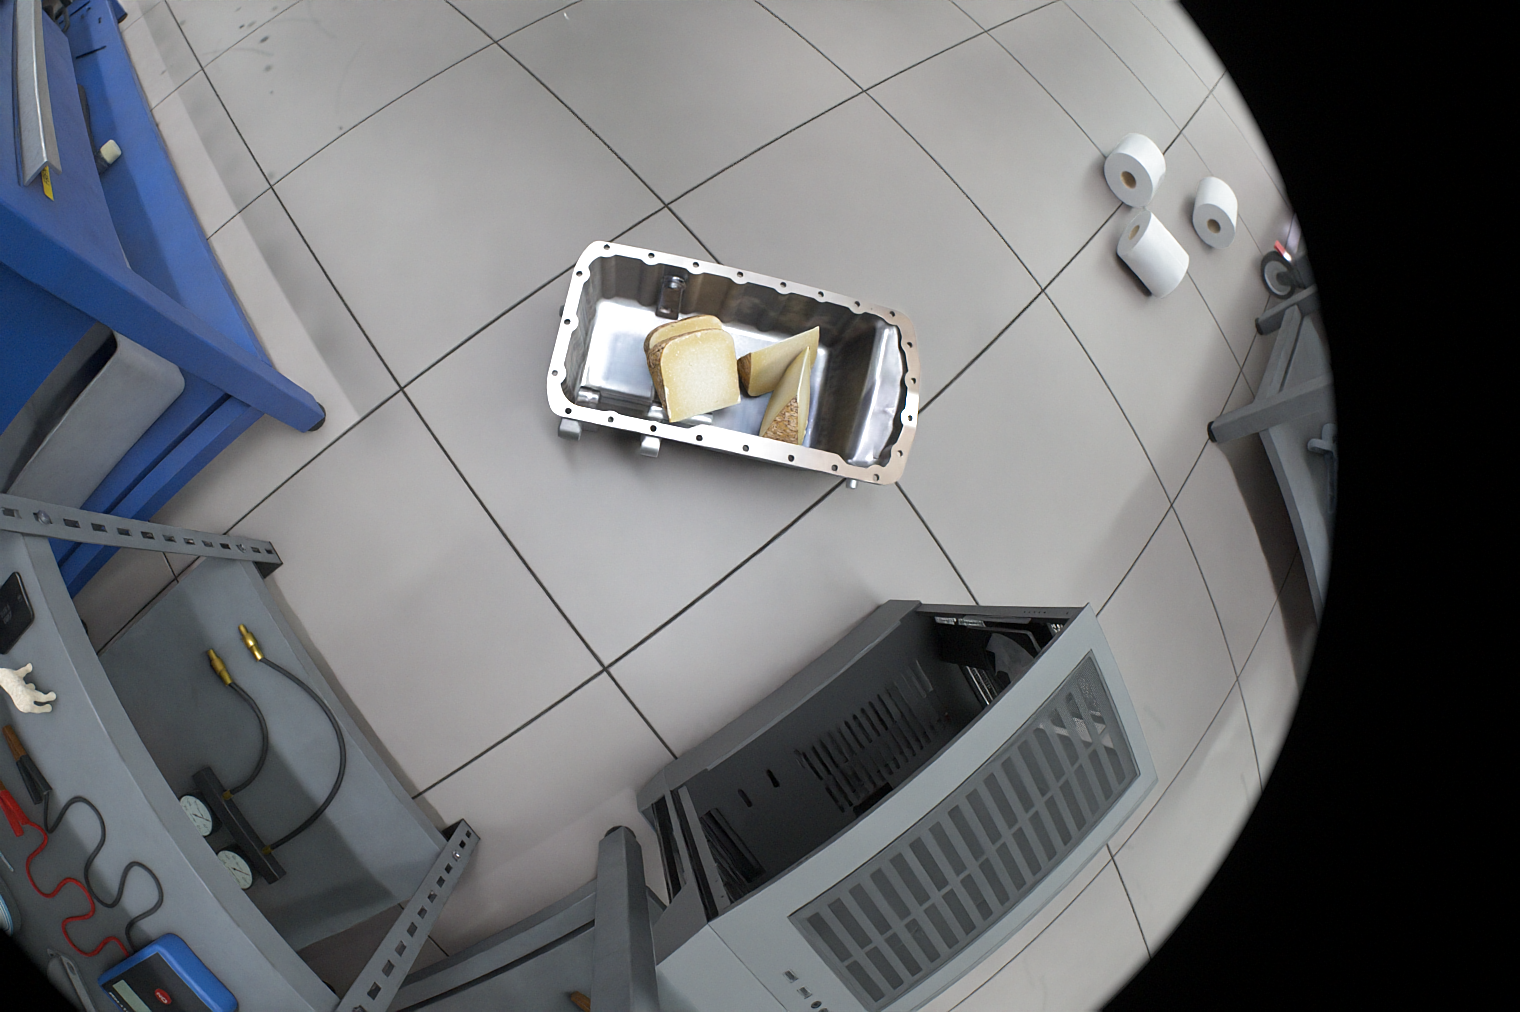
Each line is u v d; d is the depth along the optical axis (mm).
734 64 985
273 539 875
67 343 456
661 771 790
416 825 694
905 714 703
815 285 913
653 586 852
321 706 713
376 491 882
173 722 717
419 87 993
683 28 1002
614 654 839
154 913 327
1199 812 729
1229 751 745
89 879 330
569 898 657
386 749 825
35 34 353
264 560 817
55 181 370
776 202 936
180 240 775
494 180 954
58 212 358
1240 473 839
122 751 355
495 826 804
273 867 666
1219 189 828
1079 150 955
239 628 724
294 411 812
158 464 728
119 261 445
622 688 833
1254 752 734
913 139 957
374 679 841
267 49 1034
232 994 314
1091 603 821
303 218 957
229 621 739
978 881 368
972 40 1001
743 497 867
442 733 827
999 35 1007
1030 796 377
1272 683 757
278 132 992
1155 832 735
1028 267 912
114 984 286
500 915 780
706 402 824
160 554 876
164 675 728
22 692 323
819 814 687
